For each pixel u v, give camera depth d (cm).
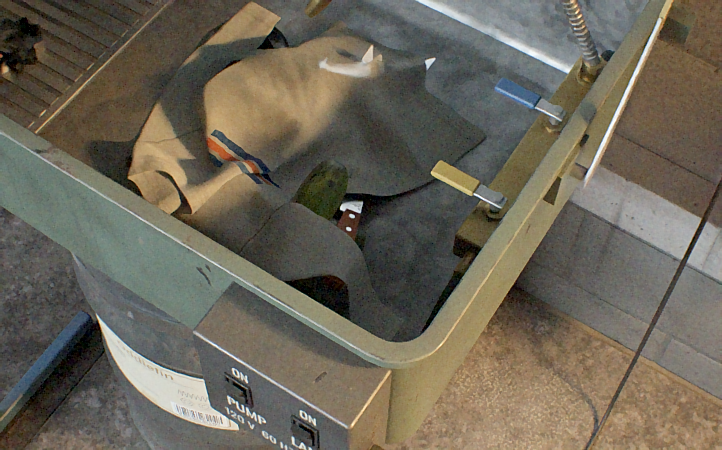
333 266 104.7
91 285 135.4
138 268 105.3
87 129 123.2
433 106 126.2
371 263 114.6
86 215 103.2
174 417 153.9
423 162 121.3
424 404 100.4
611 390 187.3
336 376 87.7
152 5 124.9
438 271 114.3
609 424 183.7
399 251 115.5
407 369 90.1
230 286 92.0
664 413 185.0
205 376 96.0
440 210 118.6
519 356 190.4
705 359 180.9
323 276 104.1
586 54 112.2
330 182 109.3
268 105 118.7
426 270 114.3
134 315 129.5
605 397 186.5
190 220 114.2
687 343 181.0
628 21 120.0
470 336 105.0
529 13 128.0
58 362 182.9
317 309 88.2
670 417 184.6
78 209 103.2
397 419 98.4
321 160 119.1
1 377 184.4
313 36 132.2
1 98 125.4
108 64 119.9
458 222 117.8
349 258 106.6
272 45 132.0
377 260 114.8
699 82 137.7
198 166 120.3
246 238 111.7
